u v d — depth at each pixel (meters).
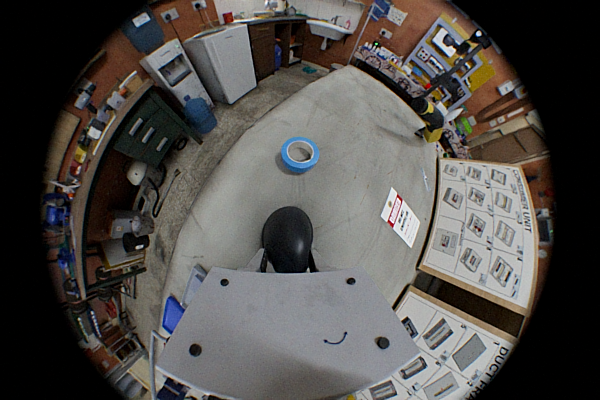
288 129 0.199
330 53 0.888
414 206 0.219
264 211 0.184
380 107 0.239
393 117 0.242
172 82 0.363
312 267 0.119
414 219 0.215
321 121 0.208
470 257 0.098
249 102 1.059
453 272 0.121
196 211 0.171
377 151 0.216
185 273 0.156
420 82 0.537
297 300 0.059
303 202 0.190
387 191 0.210
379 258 0.197
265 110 1.067
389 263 0.199
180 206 0.896
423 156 0.244
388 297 0.194
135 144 0.315
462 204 0.154
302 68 1.218
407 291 0.185
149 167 0.624
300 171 0.188
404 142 0.235
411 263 0.207
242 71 0.712
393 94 0.267
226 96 0.864
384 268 0.197
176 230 0.870
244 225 0.179
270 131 0.195
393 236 0.204
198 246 0.166
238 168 0.184
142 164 0.533
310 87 0.217
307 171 0.195
